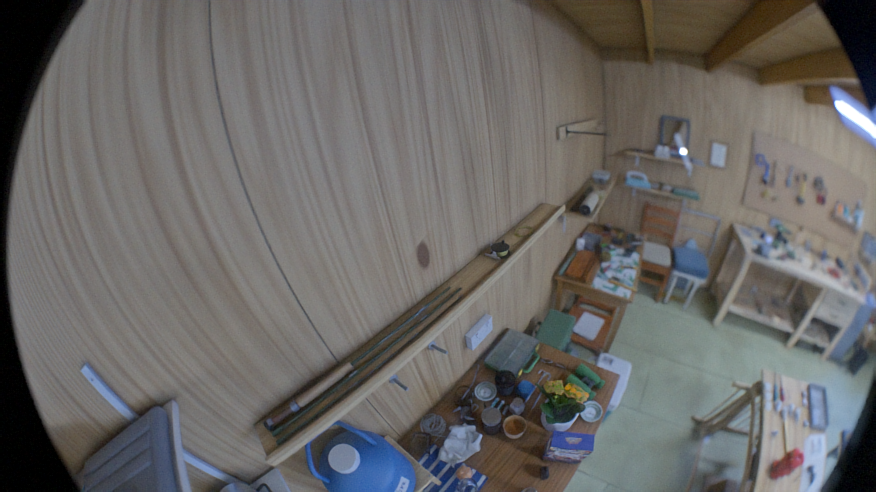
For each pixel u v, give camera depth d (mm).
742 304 1459
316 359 530
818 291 636
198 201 287
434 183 685
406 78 523
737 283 1361
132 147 167
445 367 972
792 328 915
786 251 1008
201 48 198
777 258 982
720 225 1725
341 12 350
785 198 1008
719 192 1620
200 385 313
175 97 201
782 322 1032
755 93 892
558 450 614
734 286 1392
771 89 722
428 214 698
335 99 422
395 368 560
